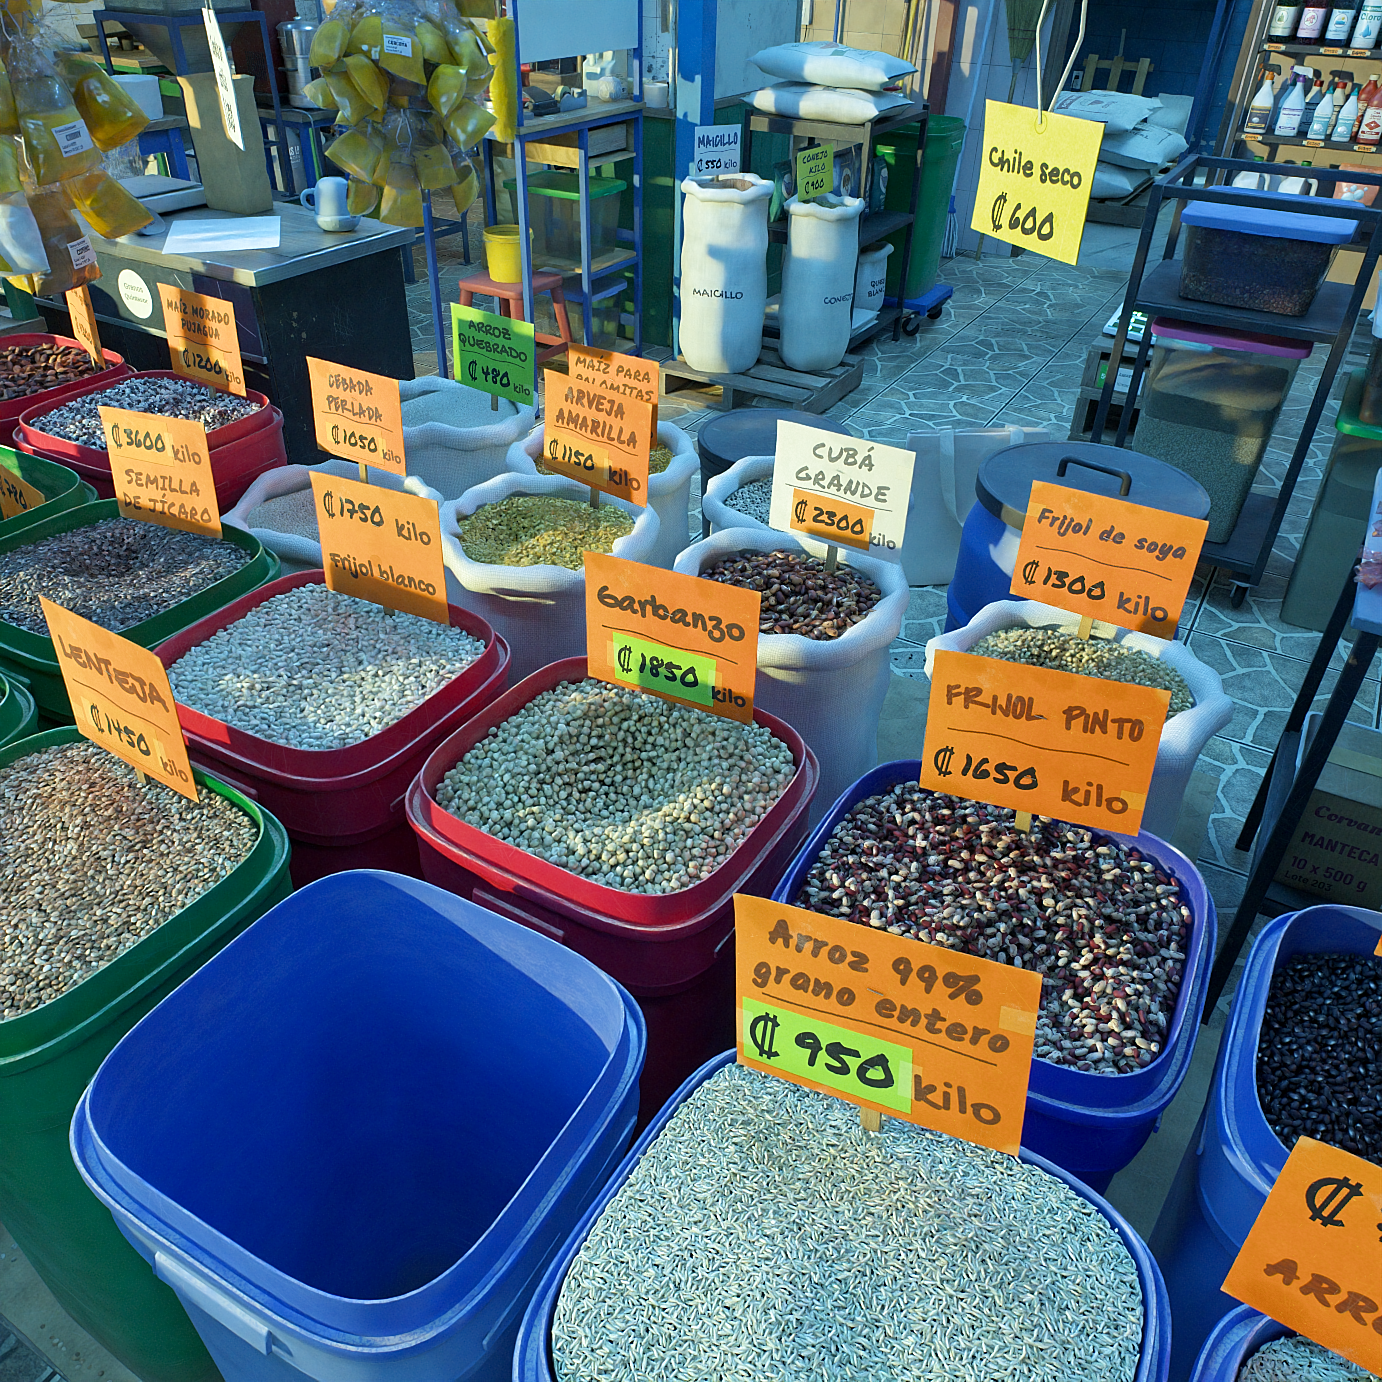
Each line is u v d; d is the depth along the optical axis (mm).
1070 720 1007
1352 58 4933
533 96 3617
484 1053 1072
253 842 1045
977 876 1013
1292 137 4903
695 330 4011
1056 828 1084
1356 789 1612
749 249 3849
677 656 1181
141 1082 867
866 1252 710
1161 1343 706
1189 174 2917
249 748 1161
